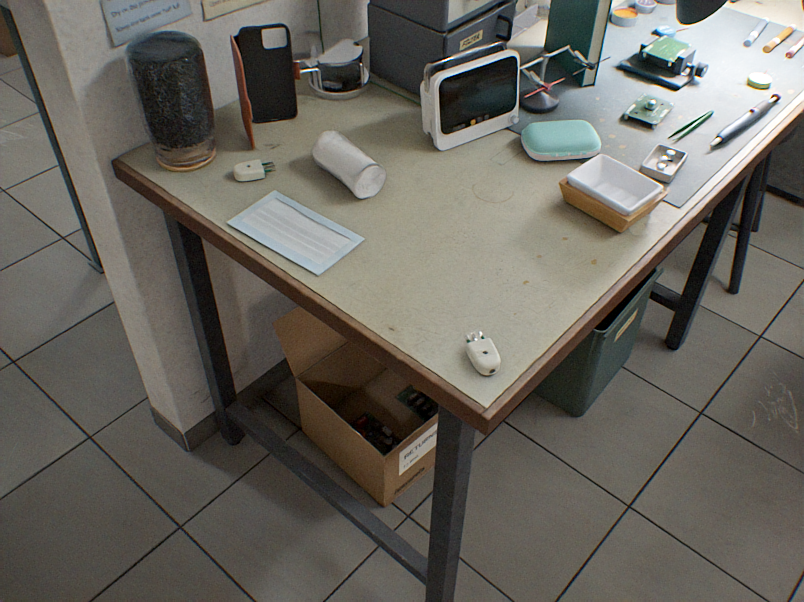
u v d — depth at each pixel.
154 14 1.154
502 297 1.011
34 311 2.061
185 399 1.654
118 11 1.109
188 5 1.190
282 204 1.139
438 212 1.136
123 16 1.118
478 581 1.549
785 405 1.878
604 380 1.852
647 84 1.407
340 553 1.586
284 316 1.622
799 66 1.462
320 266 1.044
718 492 1.703
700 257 1.783
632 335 1.873
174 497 1.673
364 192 1.143
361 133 1.283
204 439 1.769
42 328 2.018
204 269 1.401
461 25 1.303
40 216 2.345
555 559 1.585
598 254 1.075
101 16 1.096
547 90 1.241
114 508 1.652
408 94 1.374
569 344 0.968
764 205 2.440
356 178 1.116
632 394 1.893
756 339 2.032
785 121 1.327
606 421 1.834
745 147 1.270
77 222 2.327
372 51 1.376
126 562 1.567
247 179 1.177
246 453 1.754
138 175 1.188
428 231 1.105
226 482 1.701
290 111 1.308
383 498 1.638
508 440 1.791
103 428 1.800
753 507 1.679
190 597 1.518
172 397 1.620
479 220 1.124
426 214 1.132
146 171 1.197
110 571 1.553
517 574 1.561
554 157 1.217
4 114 2.743
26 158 2.556
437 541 1.264
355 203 1.148
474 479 1.715
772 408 1.871
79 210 2.040
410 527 1.630
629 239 1.099
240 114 1.318
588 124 1.247
